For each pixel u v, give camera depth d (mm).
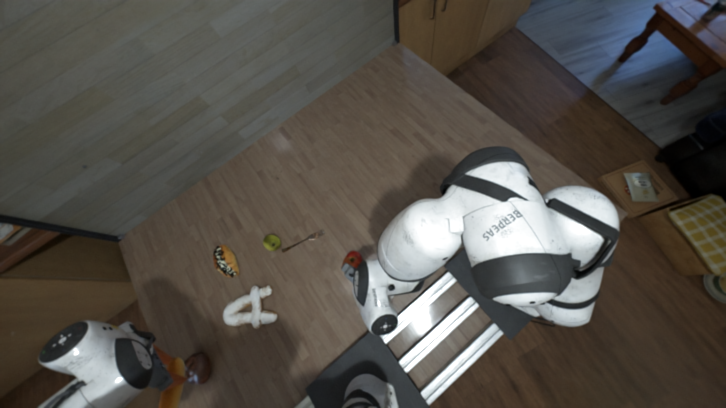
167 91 857
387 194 1056
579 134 1863
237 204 1132
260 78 1028
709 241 1285
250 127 1167
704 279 1443
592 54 2091
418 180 1060
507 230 284
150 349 578
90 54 682
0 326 1268
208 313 980
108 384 432
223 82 949
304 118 1254
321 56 1132
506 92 2071
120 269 1609
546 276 259
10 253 1043
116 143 873
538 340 1459
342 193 1084
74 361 430
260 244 1052
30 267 1212
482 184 322
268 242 971
